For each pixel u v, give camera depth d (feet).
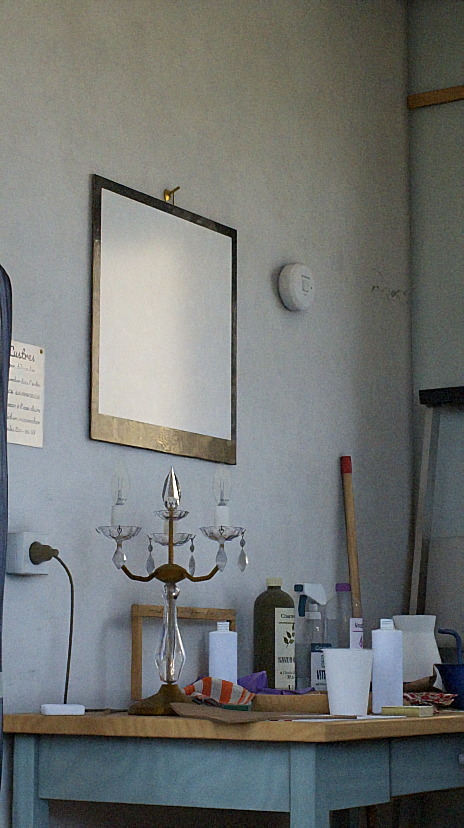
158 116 11.336
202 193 11.720
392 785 9.098
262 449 12.130
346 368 13.274
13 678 9.670
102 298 10.606
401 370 14.071
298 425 12.584
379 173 14.004
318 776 8.395
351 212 13.539
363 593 13.232
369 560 13.355
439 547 13.363
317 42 13.276
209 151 11.836
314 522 12.675
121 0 11.075
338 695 9.238
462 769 9.824
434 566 13.342
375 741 8.997
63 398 10.249
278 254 12.526
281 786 8.507
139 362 10.888
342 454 13.116
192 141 11.663
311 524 12.635
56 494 10.123
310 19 13.209
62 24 10.520
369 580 13.330
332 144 13.357
